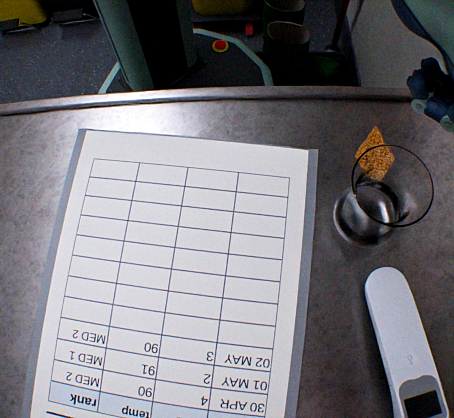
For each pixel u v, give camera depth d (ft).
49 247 1.176
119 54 3.216
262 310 1.106
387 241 1.168
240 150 1.245
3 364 1.083
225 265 1.145
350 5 4.475
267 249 1.155
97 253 1.162
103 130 1.284
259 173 1.222
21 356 1.090
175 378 1.057
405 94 1.283
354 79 4.521
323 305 1.120
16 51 5.049
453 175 1.224
